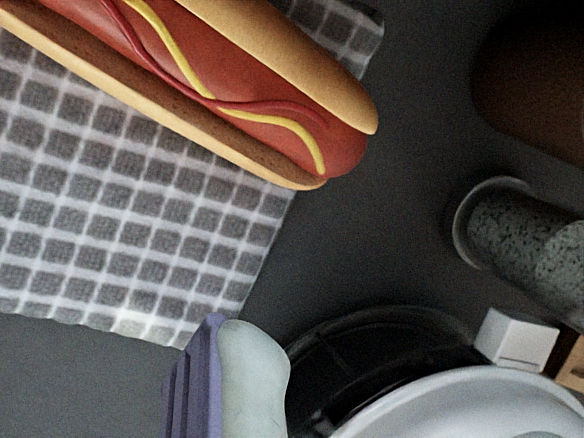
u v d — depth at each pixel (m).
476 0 0.341
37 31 0.195
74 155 0.234
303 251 0.349
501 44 0.333
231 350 0.097
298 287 0.354
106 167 0.240
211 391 0.090
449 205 0.364
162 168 0.250
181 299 0.269
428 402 0.278
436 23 0.338
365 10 0.250
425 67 0.342
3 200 0.230
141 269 0.259
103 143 0.238
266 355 0.100
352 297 0.366
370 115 0.228
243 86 0.211
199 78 0.208
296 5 0.236
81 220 0.244
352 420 0.278
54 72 0.224
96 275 0.253
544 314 0.412
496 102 0.333
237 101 0.213
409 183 0.358
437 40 0.340
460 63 0.348
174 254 0.262
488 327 0.301
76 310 0.255
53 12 0.202
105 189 0.243
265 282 0.347
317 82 0.215
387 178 0.353
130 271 0.257
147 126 0.243
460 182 0.367
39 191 0.234
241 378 0.094
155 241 0.258
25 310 0.247
